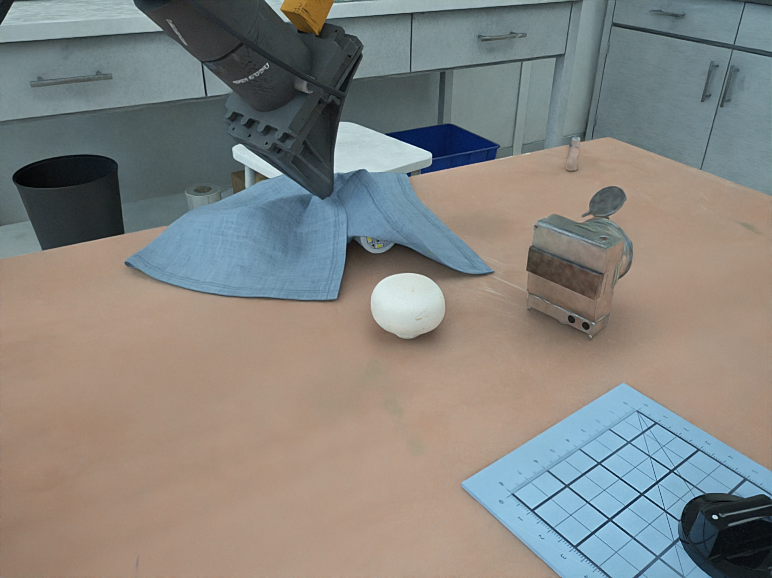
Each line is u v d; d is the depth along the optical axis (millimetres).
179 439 352
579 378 401
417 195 649
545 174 703
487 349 426
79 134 2037
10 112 1297
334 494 320
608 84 2909
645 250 551
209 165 2292
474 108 2763
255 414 370
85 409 372
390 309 409
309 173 504
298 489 323
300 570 284
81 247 544
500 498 315
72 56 1307
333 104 487
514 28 1814
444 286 495
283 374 401
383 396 384
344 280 502
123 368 405
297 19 449
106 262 522
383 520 307
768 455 346
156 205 2105
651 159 749
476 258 530
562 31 1904
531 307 471
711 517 276
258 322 450
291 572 283
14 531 300
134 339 431
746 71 2356
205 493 320
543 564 288
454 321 454
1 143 1942
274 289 482
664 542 295
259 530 302
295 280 492
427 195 649
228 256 502
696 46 2500
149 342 429
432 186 670
